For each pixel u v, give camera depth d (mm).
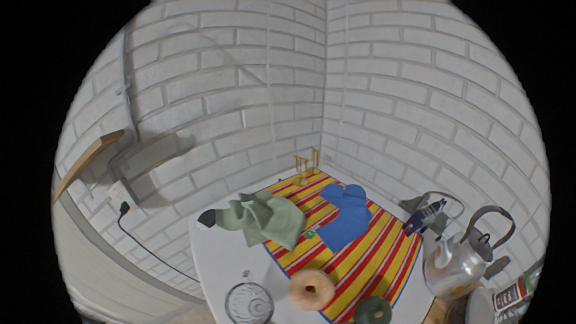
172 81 159
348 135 546
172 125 234
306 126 571
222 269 248
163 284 410
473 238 114
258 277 244
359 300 204
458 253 131
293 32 240
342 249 293
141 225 267
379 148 462
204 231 320
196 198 409
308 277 223
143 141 186
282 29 215
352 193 440
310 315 191
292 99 445
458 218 276
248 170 510
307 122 560
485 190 161
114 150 114
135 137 153
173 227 380
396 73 247
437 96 190
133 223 237
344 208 379
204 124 305
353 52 293
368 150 506
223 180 457
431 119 249
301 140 601
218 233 319
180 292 520
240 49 213
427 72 165
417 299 179
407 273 230
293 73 371
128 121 114
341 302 205
